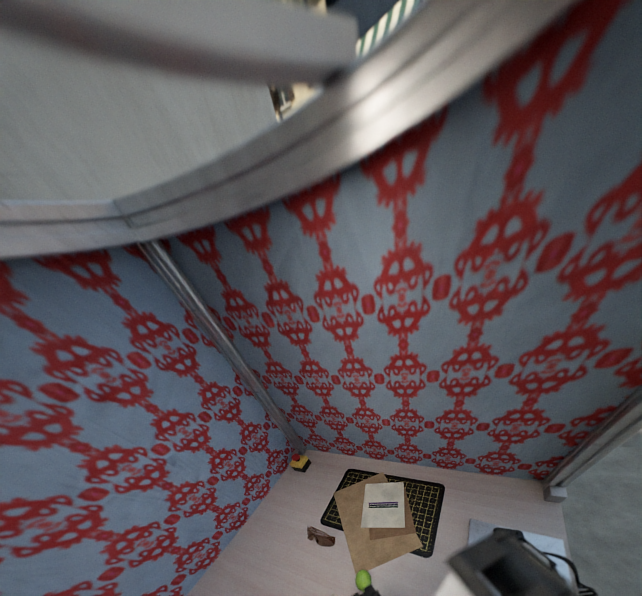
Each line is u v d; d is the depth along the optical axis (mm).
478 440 624
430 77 264
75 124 641
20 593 479
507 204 316
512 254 341
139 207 461
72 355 468
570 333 387
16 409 435
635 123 272
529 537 579
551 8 235
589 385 437
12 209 406
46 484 467
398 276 398
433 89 266
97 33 141
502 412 530
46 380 451
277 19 208
